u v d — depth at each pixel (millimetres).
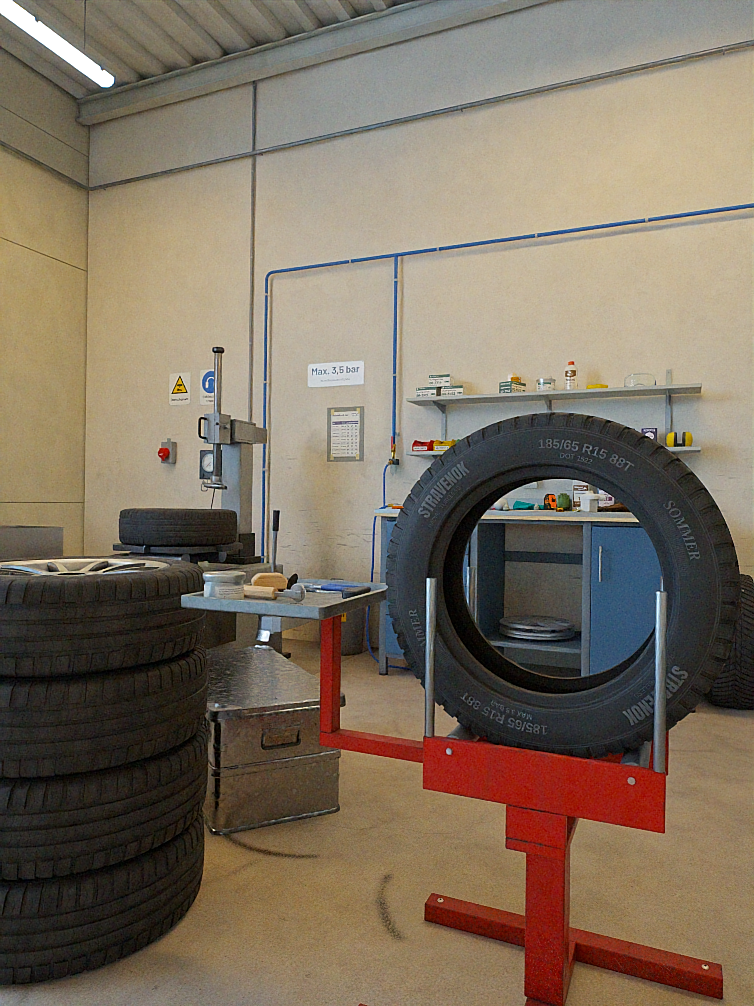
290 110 4784
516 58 4164
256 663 2518
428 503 1287
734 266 3693
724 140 3716
